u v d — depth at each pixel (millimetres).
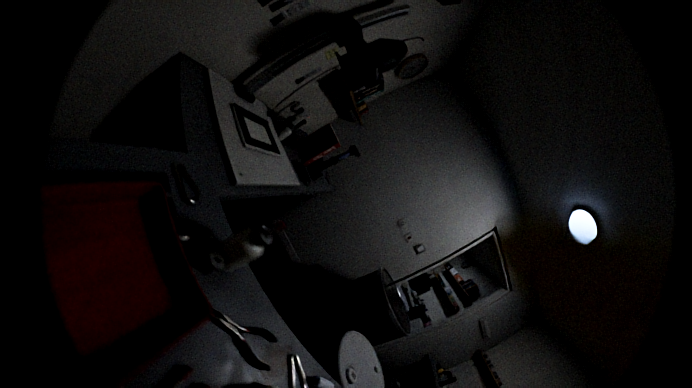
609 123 314
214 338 160
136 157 142
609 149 372
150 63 273
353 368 634
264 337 237
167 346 78
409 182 1676
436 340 1746
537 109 838
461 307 2828
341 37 607
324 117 1570
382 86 1119
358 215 1753
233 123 562
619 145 290
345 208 1763
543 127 863
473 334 1686
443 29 889
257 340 221
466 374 1507
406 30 838
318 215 1800
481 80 1240
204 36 361
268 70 656
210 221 259
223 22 360
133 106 341
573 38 261
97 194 65
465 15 749
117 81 191
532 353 1146
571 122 597
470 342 1696
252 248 227
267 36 544
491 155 1553
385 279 1305
